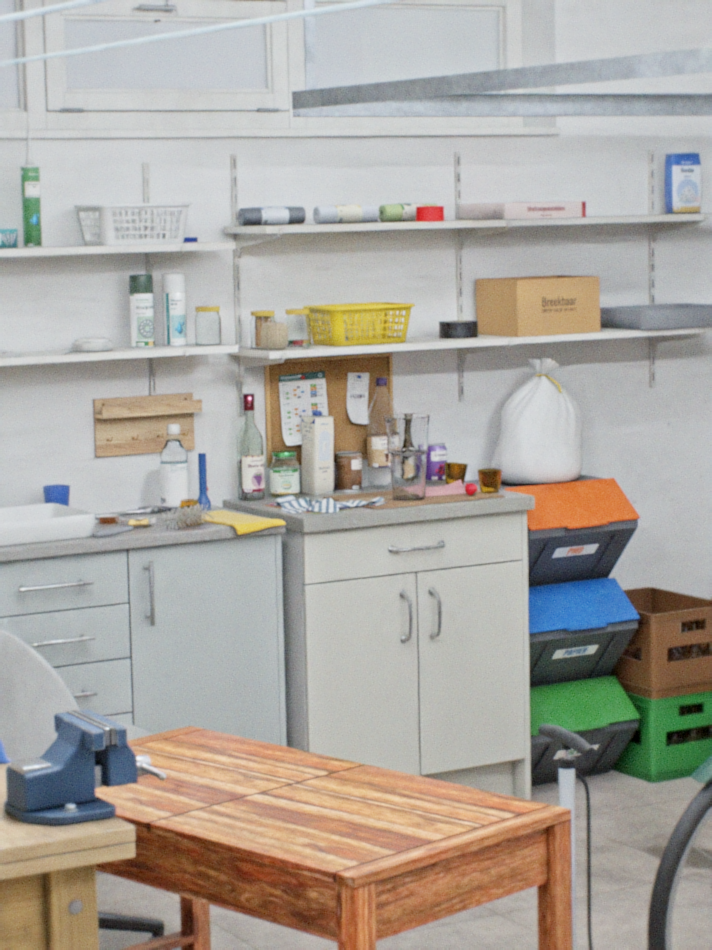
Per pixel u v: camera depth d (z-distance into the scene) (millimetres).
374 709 6362
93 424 6373
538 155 7012
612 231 7173
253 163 6542
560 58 7020
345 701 6313
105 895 5916
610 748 6939
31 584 5861
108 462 6405
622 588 7317
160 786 3970
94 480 6390
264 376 6615
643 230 7231
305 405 6679
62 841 3155
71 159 6270
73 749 3267
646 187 7221
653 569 7371
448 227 6563
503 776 6674
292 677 6323
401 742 6415
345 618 6289
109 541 5929
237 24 1199
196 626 6102
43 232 6250
